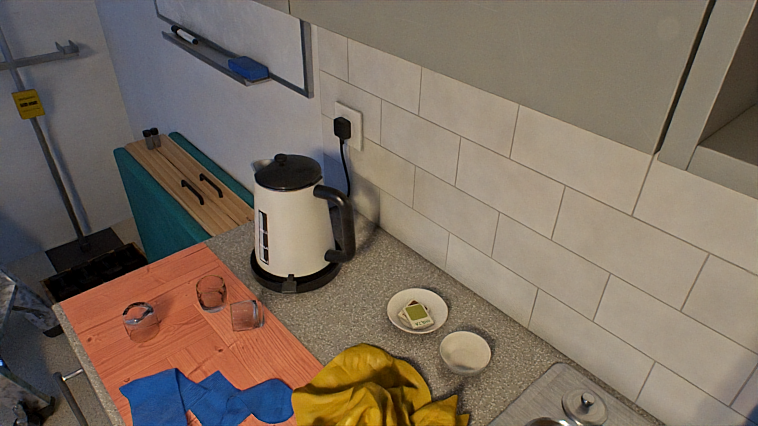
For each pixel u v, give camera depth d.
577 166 0.723
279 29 1.150
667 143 0.309
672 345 0.718
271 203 0.899
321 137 1.221
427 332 0.883
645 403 0.791
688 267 0.658
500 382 0.833
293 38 1.121
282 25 1.134
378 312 0.950
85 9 2.146
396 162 1.026
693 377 0.712
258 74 1.232
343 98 1.078
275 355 0.861
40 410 1.724
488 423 0.773
